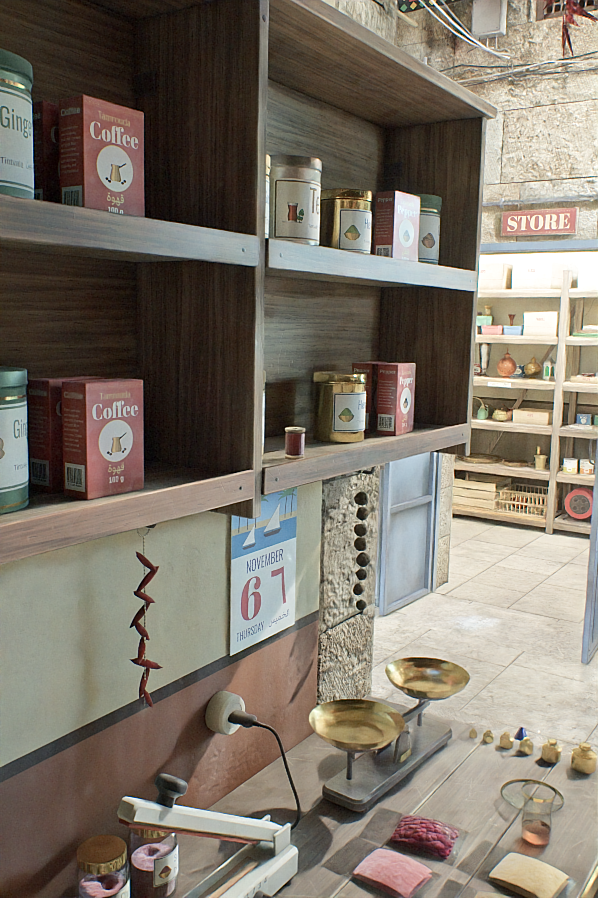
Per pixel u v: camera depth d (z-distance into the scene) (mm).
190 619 1381
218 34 1060
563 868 1322
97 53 1087
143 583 1208
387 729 1501
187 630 1378
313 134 1510
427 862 1330
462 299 1673
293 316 1515
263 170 1061
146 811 1008
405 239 1493
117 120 913
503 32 4753
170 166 1128
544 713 3752
